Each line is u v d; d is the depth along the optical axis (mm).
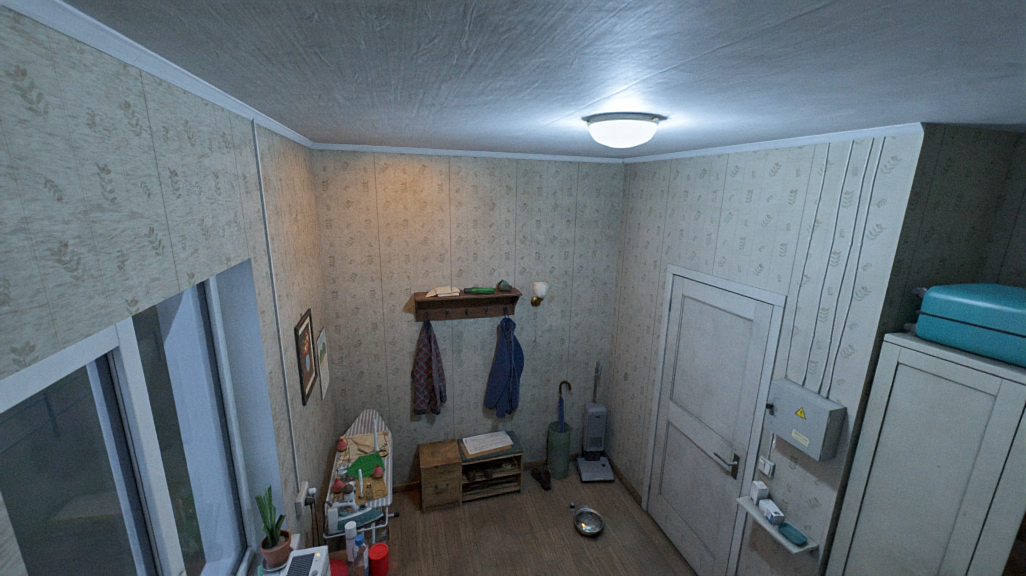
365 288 3079
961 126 1559
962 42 733
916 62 846
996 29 674
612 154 3056
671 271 2924
